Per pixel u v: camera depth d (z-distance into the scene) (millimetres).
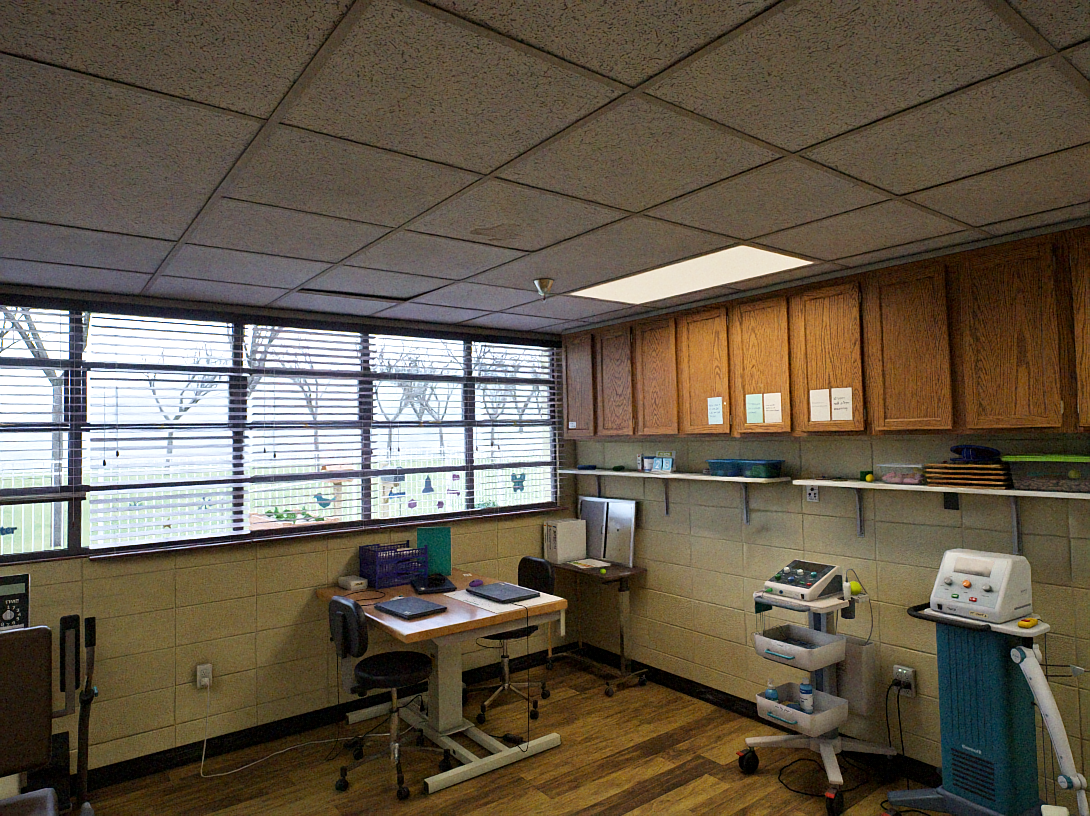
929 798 2818
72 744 3312
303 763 3580
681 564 4454
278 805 3173
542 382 5200
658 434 4210
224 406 3752
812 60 1410
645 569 4633
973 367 2790
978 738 2697
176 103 1532
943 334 2883
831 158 1927
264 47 1320
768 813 3019
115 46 1307
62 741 2839
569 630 5210
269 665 3879
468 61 1387
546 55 1362
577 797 3187
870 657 3296
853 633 3524
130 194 2086
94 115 1579
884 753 3268
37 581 3259
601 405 4600
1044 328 2596
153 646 3537
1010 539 2965
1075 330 2519
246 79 1435
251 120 1611
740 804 3097
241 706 3780
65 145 1733
